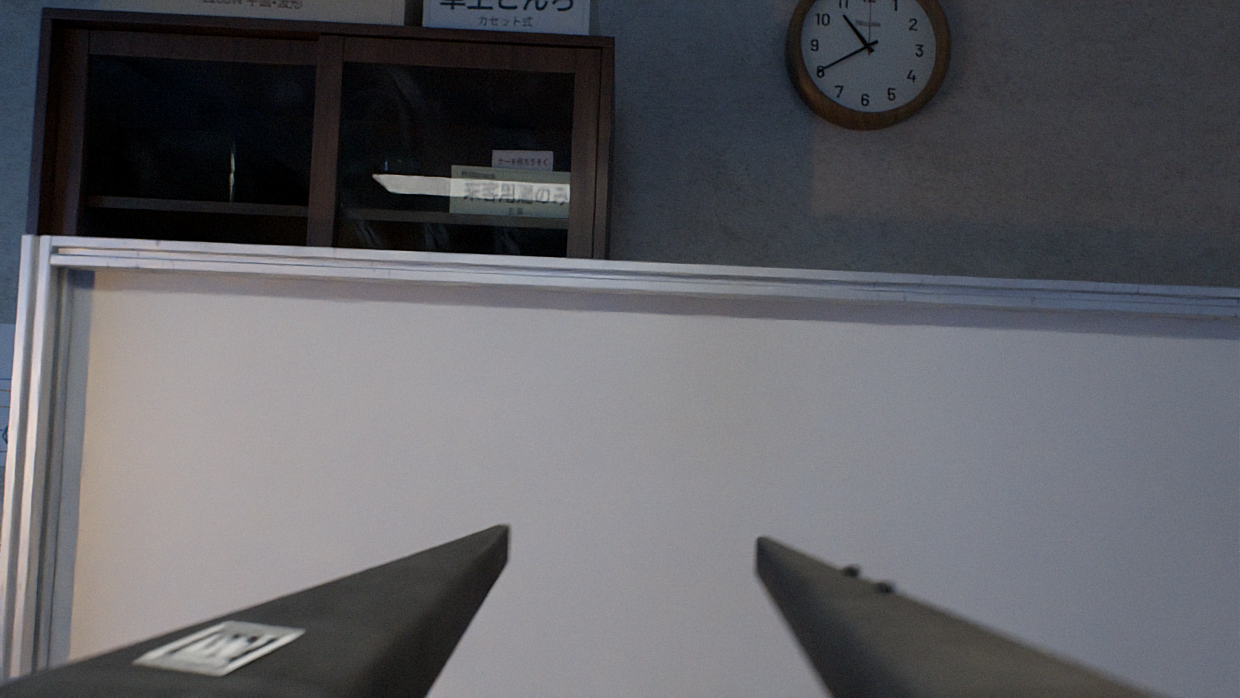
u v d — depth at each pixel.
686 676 0.634
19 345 0.615
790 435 0.640
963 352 0.641
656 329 0.643
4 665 0.609
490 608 0.636
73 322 0.646
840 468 0.639
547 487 0.639
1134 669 0.632
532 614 0.636
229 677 0.071
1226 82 1.193
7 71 1.161
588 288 0.616
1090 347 0.641
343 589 0.105
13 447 0.612
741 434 0.640
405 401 0.642
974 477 0.638
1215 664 0.632
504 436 0.641
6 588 0.609
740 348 0.642
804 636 0.121
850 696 0.096
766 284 0.621
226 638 0.081
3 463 1.140
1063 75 1.189
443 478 0.640
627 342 0.643
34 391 0.614
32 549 0.613
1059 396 0.640
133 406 0.643
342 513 0.639
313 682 0.072
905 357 0.641
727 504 0.638
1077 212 1.183
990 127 1.184
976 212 1.180
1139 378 0.640
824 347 0.642
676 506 0.638
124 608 0.638
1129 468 0.638
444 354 0.643
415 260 0.616
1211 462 0.637
